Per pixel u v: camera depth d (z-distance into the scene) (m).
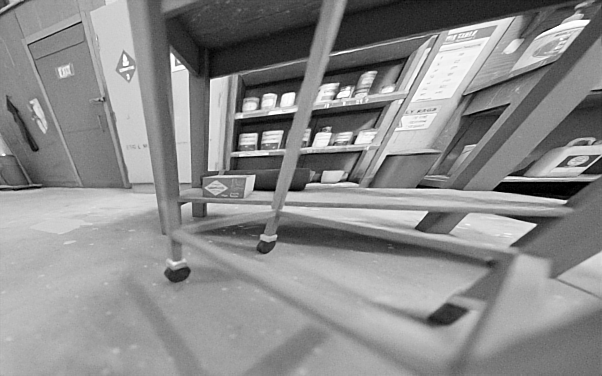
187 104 1.581
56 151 3.045
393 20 0.549
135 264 0.615
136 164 2.096
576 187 1.368
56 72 2.301
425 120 1.485
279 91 1.690
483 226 0.846
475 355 0.128
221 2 0.510
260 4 0.521
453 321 0.324
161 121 0.282
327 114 1.652
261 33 0.636
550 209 0.411
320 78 0.376
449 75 1.327
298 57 0.656
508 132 0.578
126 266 0.605
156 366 0.296
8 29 2.205
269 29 0.619
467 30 1.208
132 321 0.386
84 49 2.048
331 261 0.592
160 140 0.295
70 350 0.328
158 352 0.319
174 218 0.388
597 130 1.251
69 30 1.994
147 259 0.646
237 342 0.332
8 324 0.389
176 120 1.684
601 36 0.443
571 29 0.946
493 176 0.631
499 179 0.630
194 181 1.026
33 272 0.588
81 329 0.370
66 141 2.859
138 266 0.602
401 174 1.403
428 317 0.366
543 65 0.933
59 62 2.221
